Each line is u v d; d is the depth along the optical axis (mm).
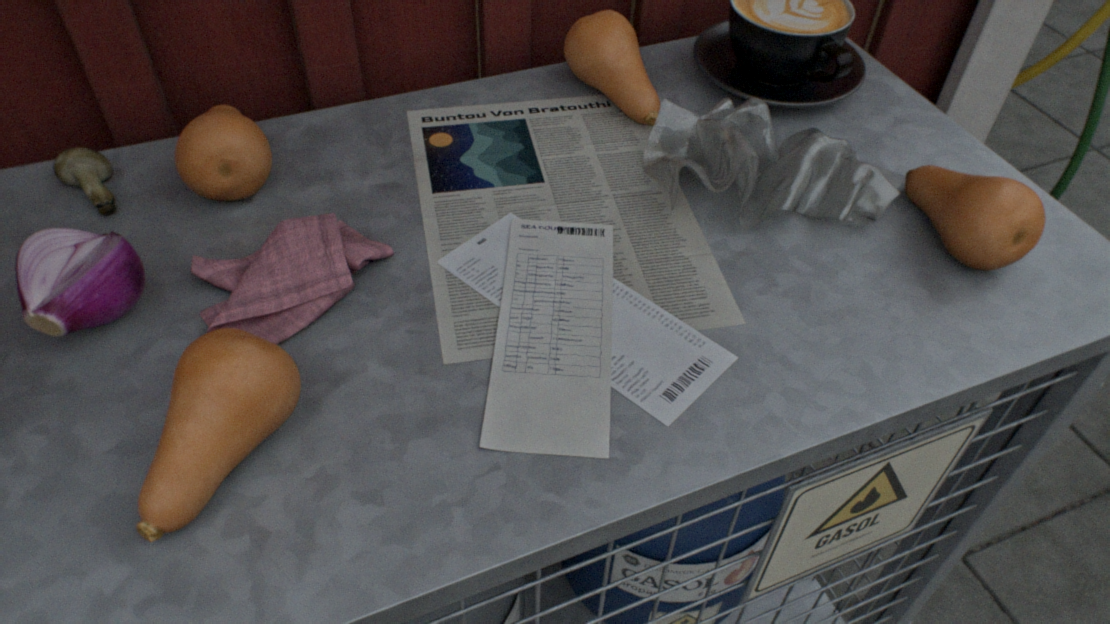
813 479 585
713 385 548
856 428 529
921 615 1228
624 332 576
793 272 624
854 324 590
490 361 555
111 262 526
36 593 438
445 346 562
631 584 979
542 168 699
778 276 621
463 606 512
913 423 576
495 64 793
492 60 789
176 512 448
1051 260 644
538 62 837
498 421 521
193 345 475
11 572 445
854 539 713
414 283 602
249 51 713
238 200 656
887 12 961
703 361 561
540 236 639
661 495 491
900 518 725
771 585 708
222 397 459
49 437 503
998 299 613
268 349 479
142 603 436
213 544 460
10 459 492
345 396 531
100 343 553
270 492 483
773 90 775
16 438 501
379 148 709
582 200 672
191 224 635
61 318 514
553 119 748
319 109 752
